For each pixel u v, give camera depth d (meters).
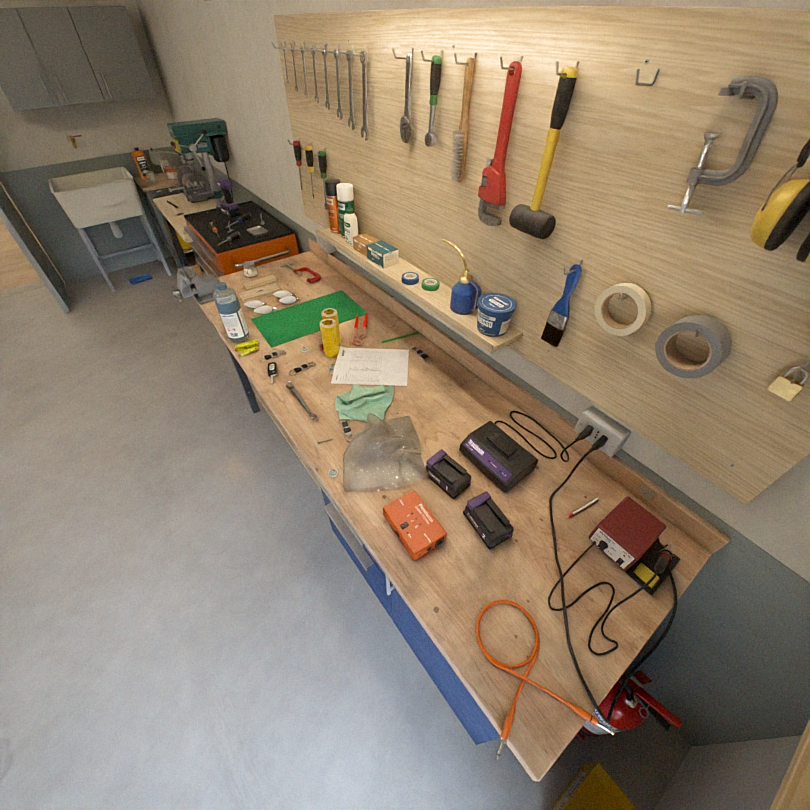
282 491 2.092
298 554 1.846
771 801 0.878
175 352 2.947
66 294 3.528
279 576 1.772
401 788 1.272
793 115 0.527
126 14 2.735
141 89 3.024
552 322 0.995
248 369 1.439
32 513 1.974
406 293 1.297
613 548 0.915
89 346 2.995
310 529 1.938
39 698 1.423
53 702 1.416
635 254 0.786
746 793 0.962
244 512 2.000
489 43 0.836
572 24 0.695
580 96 0.739
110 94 2.905
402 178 1.265
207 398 2.594
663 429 0.900
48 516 1.964
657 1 0.612
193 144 2.412
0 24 2.413
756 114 0.543
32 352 2.938
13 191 3.126
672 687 1.300
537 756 0.682
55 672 1.485
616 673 0.773
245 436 2.363
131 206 3.303
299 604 1.687
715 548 0.933
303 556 1.840
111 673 1.489
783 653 0.916
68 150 3.191
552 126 0.775
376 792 1.265
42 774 1.270
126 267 3.953
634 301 0.796
